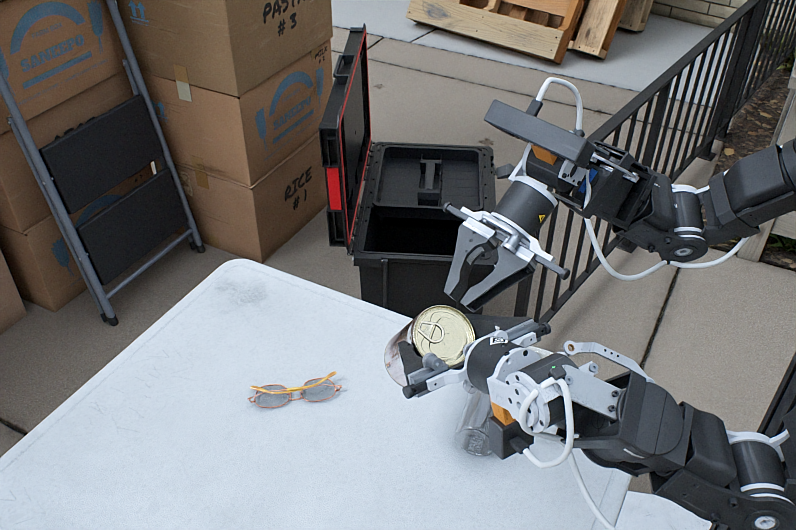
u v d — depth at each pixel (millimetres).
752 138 3192
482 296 856
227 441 1029
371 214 2244
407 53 3879
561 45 3708
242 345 1174
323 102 2571
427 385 736
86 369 2137
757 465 678
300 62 2372
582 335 2262
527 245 853
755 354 2205
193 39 2088
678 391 2091
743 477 674
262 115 2266
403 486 976
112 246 2218
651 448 634
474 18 3893
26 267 2238
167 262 2519
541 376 648
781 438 696
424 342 817
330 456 1012
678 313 2342
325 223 2701
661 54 3896
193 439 1032
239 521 934
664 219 895
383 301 2142
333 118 1845
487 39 3858
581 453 1019
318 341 1182
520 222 832
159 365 1139
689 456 658
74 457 1007
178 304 1247
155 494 963
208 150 2323
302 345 1175
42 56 1992
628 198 908
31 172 2093
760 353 2209
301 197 2606
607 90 3562
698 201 958
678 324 2303
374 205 2323
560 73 3705
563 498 964
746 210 878
